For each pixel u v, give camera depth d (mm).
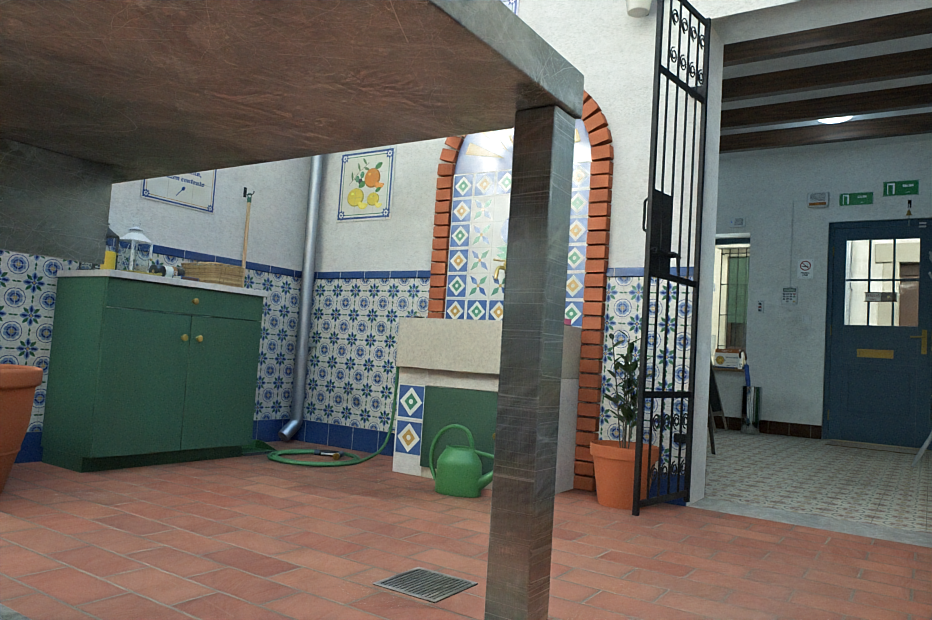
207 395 3502
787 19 3285
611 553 2308
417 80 551
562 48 3740
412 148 4238
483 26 478
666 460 3245
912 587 2143
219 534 2232
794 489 3856
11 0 460
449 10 445
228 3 445
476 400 3349
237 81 578
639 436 2784
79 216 870
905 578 2237
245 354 3691
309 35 484
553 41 3774
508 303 590
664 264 2940
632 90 3505
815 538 2713
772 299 7470
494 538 577
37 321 3239
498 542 575
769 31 3411
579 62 3678
